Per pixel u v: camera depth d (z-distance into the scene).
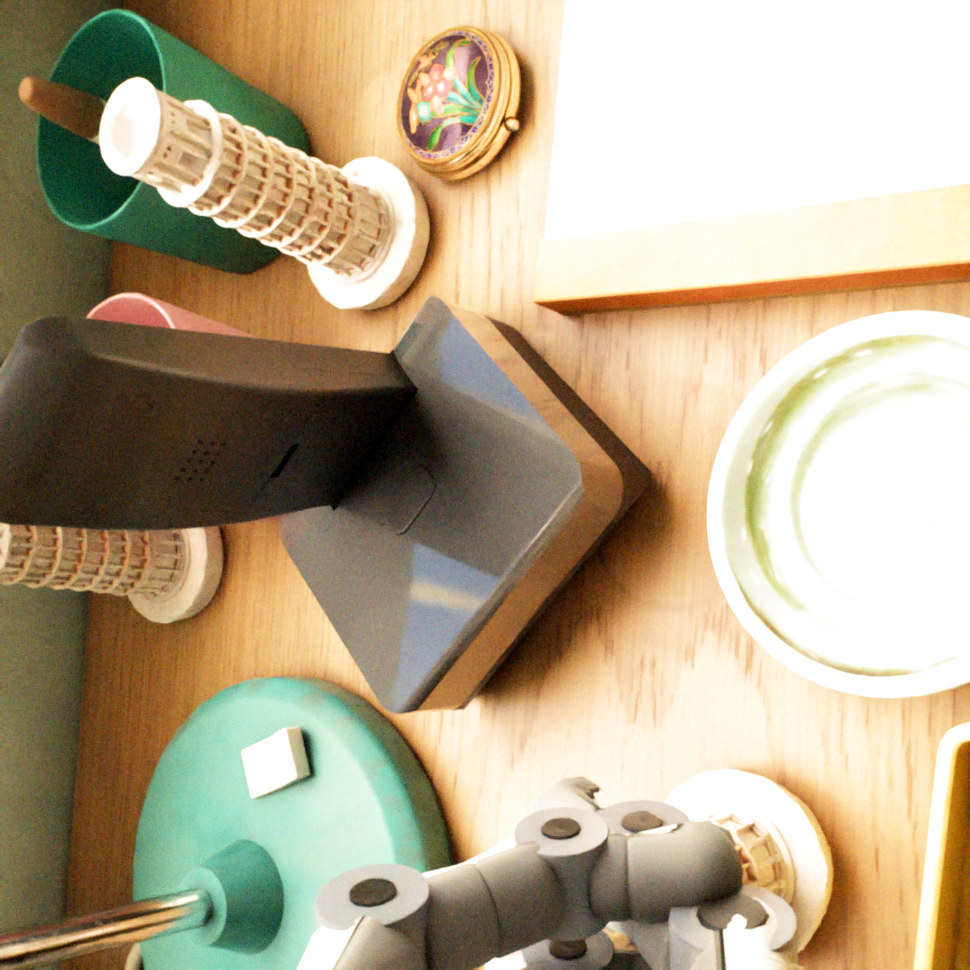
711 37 0.330
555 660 0.368
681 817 0.214
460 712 0.390
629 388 0.358
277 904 0.395
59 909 0.518
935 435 0.295
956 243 0.286
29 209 0.496
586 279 0.349
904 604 0.296
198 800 0.428
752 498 0.316
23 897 0.503
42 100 0.387
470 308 0.397
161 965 0.437
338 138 0.439
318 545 0.376
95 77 0.433
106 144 0.349
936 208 0.289
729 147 0.325
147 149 0.338
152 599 0.470
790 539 0.314
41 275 0.501
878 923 0.305
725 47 0.328
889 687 0.283
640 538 0.353
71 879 0.511
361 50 0.434
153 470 0.280
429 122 0.388
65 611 0.514
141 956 0.470
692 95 0.333
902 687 0.281
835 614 0.305
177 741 0.441
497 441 0.332
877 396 0.302
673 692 0.343
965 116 0.288
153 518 0.293
